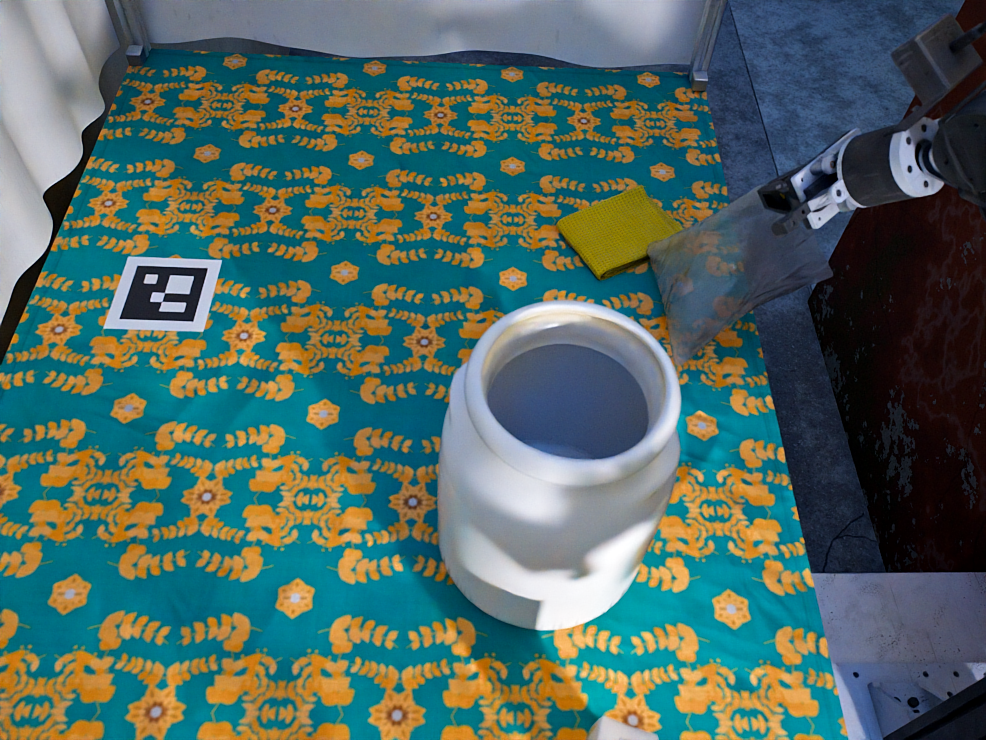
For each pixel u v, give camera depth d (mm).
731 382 852
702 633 702
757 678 683
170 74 1099
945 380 1399
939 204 1429
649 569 733
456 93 1103
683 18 1107
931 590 1058
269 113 1064
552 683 674
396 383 834
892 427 1565
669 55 1149
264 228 949
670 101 1112
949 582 1066
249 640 684
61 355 837
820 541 1611
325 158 1020
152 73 1099
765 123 2332
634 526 582
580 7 1086
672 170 1034
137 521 739
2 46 848
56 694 655
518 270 928
